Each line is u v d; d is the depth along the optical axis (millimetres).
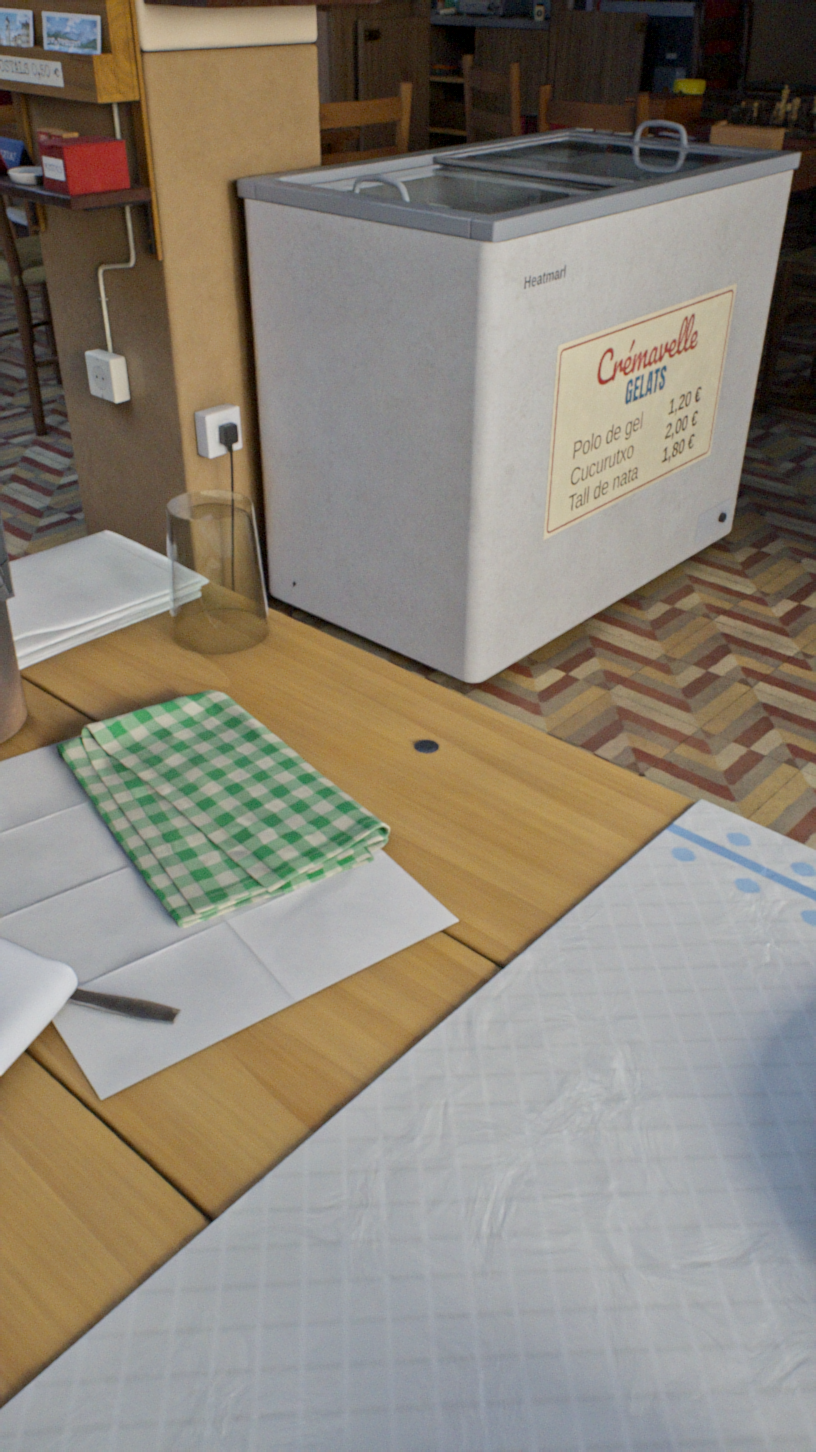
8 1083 563
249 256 2194
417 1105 550
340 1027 593
